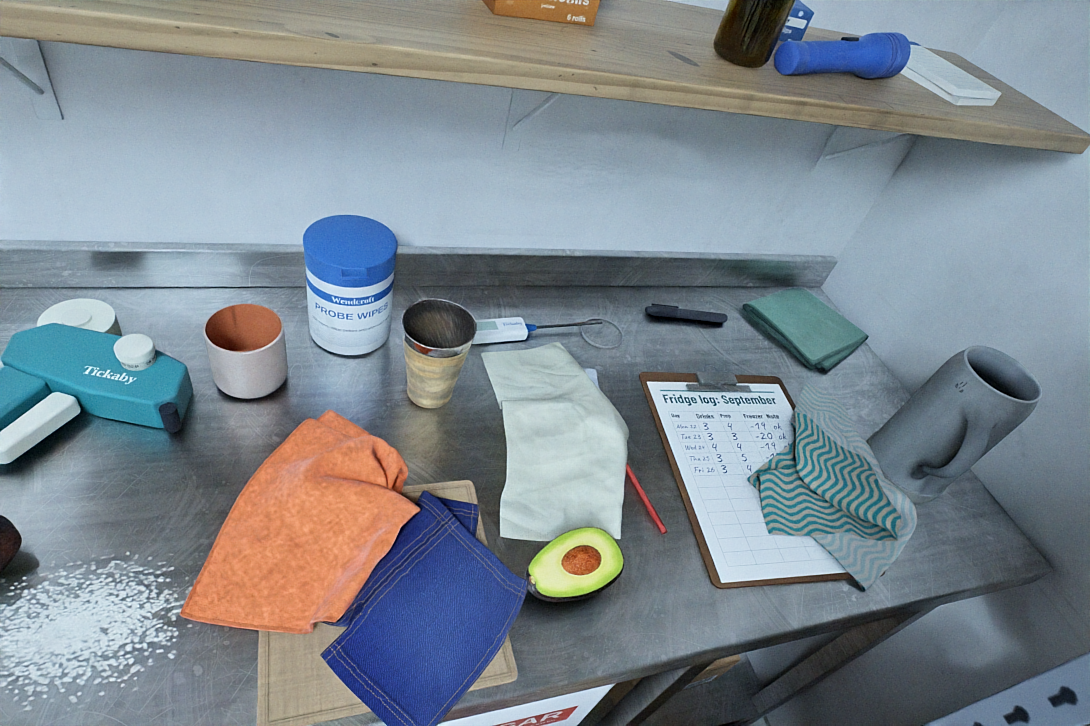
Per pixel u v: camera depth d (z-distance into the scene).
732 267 1.046
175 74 0.646
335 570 0.585
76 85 0.630
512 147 0.801
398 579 0.577
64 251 0.730
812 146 0.930
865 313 1.081
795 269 1.091
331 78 0.688
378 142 0.756
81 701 0.483
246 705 0.505
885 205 1.031
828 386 0.951
